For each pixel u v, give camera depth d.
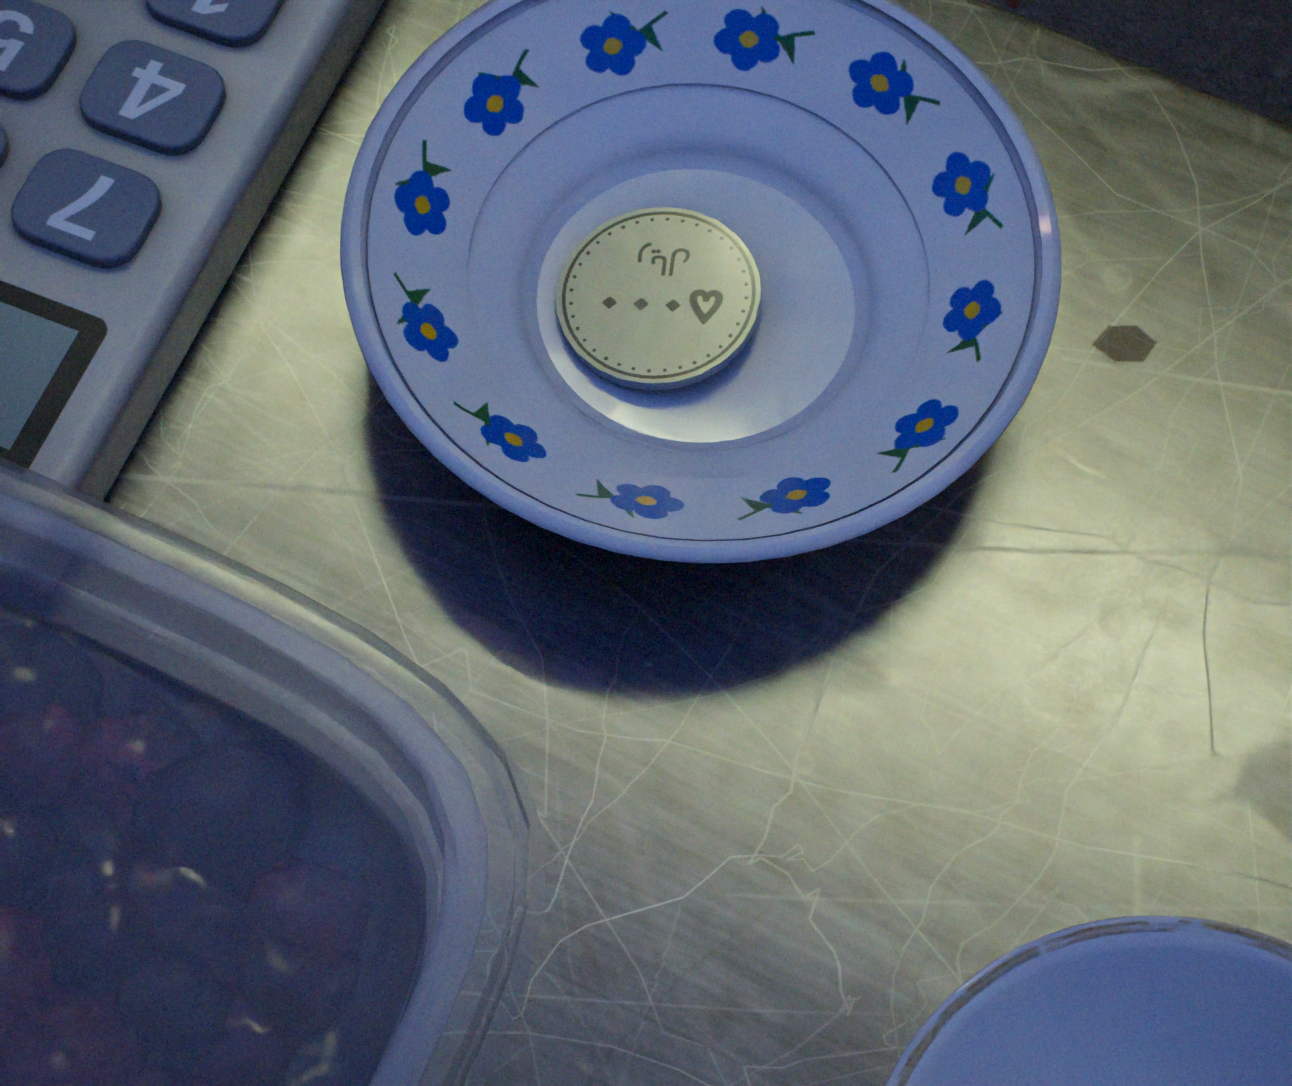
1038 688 0.366
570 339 0.381
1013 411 0.360
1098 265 0.397
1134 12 1.519
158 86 0.384
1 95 0.385
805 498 0.359
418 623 0.368
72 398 0.364
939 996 0.347
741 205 0.394
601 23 0.392
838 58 0.392
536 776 0.359
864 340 0.383
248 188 0.383
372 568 0.372
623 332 0.380
